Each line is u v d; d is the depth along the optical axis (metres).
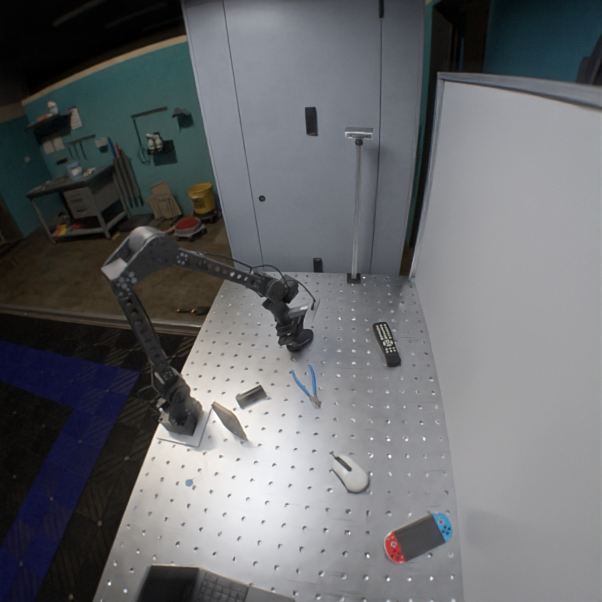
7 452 1.406
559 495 0.266
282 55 0.793
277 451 0.743
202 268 0.634
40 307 2.636
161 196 3.440
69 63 4.508
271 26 0.730
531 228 0.395
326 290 1.218
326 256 1.324
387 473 0.673
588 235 0.267
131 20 5.639
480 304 0.596
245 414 0.835
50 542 1.035
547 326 0.354
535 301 0.389
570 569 0.207
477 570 0.400
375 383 0.871
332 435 0.771
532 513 0.308
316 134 0.968
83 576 0.938
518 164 0.413
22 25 3.231
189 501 0.647
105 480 1.325
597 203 0.246
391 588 0.459
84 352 2.073
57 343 2.180
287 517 0.609
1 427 1.549
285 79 0.849
